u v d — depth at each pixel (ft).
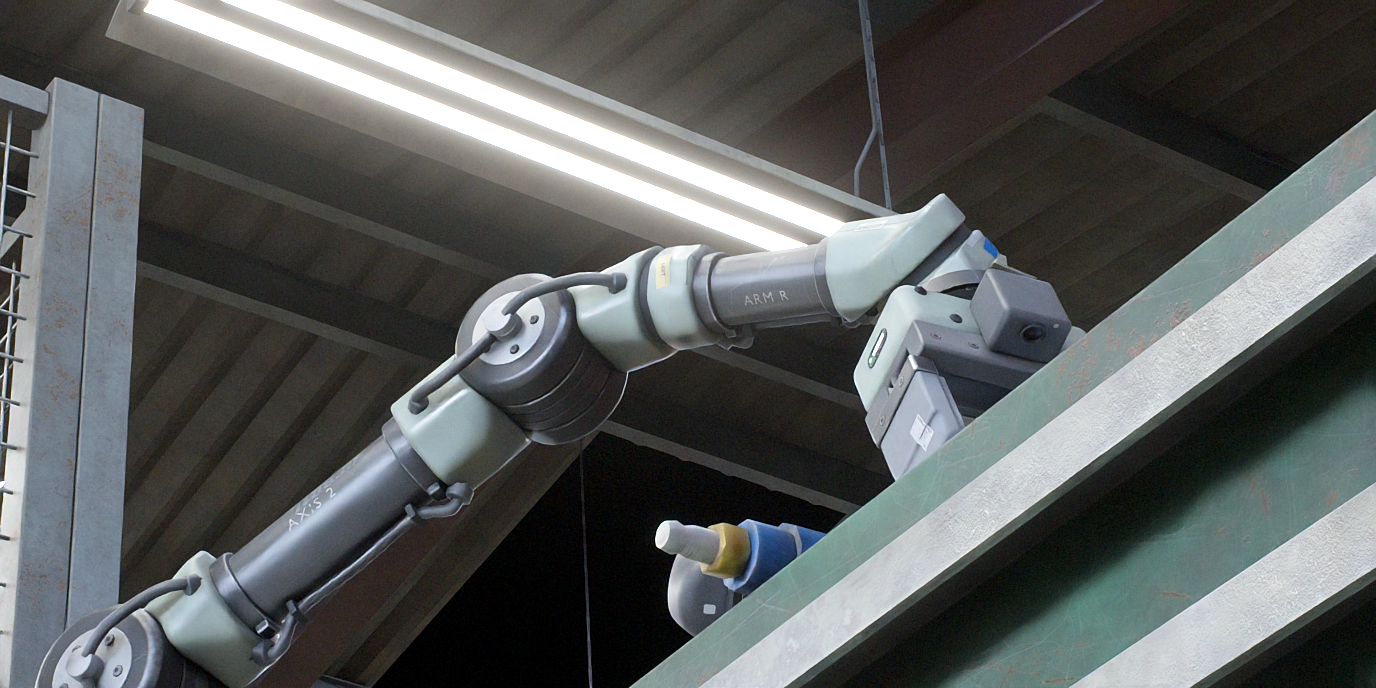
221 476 34.405
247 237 31.790
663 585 36.709
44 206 10.526
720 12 28.430
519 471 35.060
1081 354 3.047
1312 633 2.665
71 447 10.079
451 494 5.128
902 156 27.244
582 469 33.182
